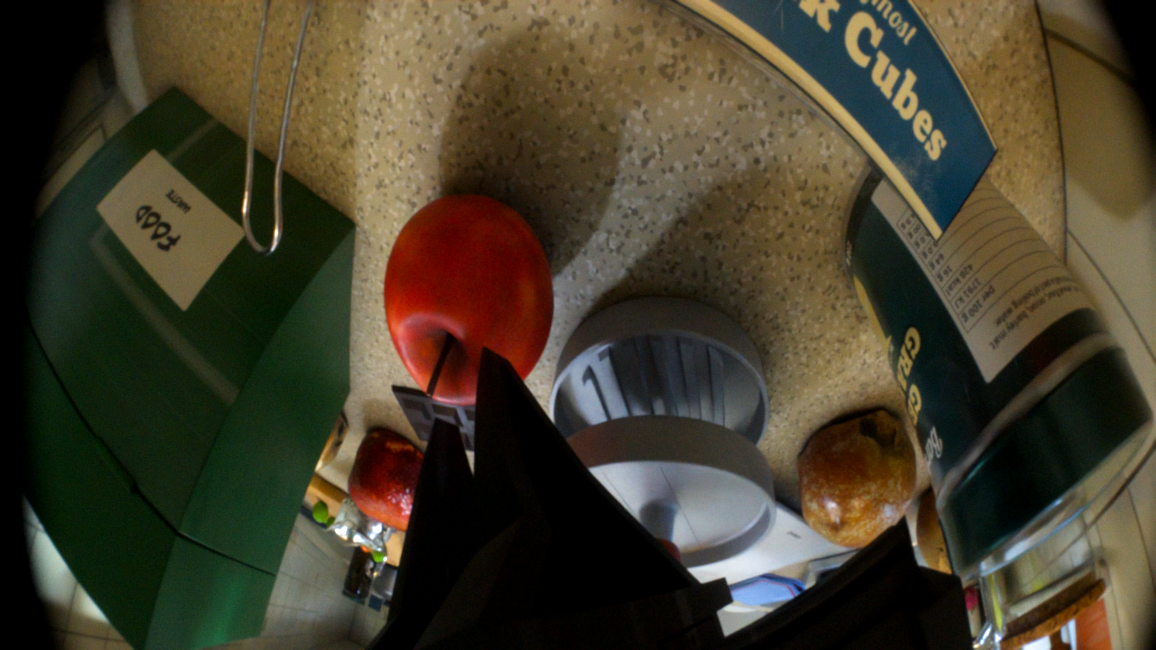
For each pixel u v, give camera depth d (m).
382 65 0.093
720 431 0.124
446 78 0.099
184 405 0.062
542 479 0.083
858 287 0.114
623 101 0.103
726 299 0.152
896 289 0.083
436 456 0.104
